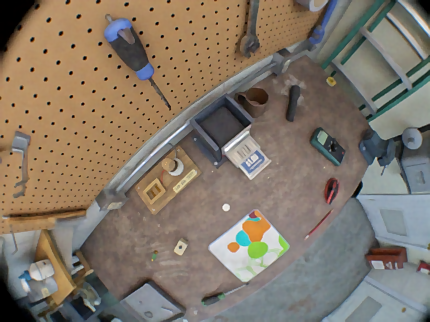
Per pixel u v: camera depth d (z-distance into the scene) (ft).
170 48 0.597
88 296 1.539
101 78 0.446
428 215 1.315
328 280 4.010
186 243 1.530
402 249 2.446
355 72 1.979
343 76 1.935
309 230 1.617
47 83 0.224
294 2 0.653
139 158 1.394
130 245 1.579
